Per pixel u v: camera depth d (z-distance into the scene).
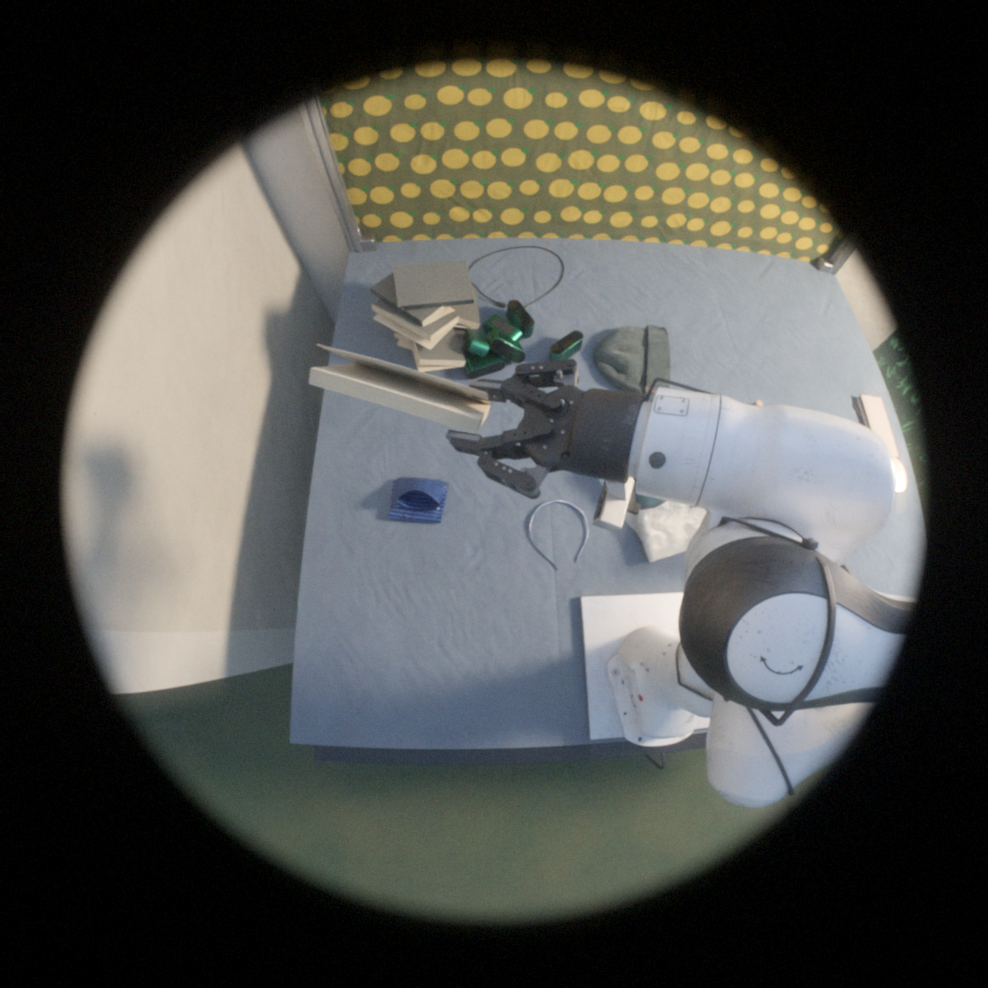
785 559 0.181
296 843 1.209
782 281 1.043
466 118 0.747
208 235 0.724
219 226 0.755
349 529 0.803
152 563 0.627
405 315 0.814
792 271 1.060
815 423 0.228
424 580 0.772
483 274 1.022
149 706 1.342
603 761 1.325
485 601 0.760
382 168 0.852
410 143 0.797
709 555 0.226
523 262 1.037
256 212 0.892
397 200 0.941
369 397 0.345
